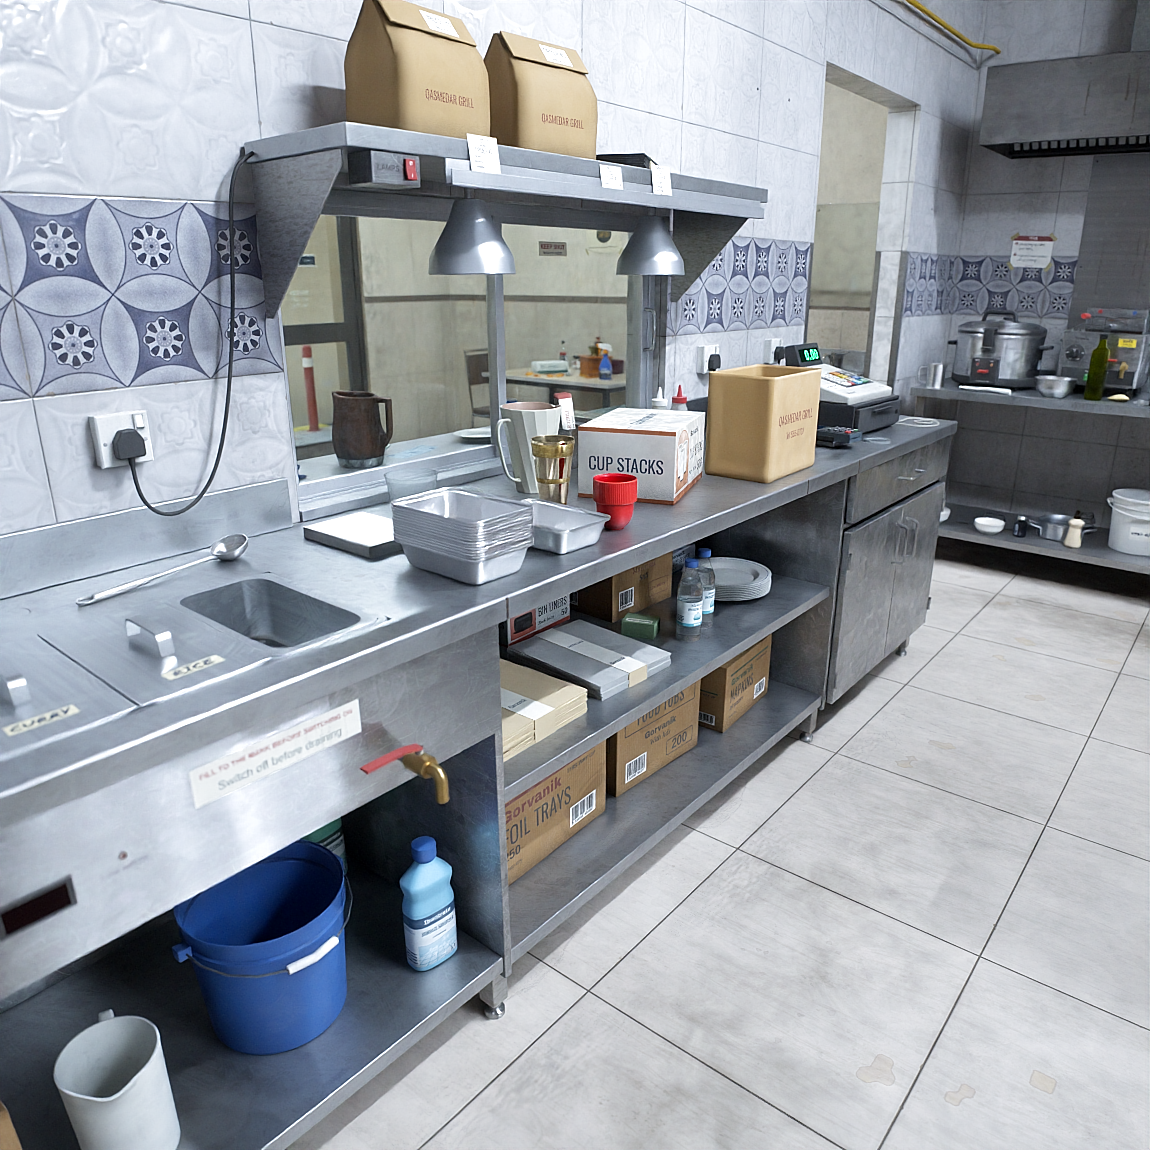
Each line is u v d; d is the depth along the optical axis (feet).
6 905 2.764
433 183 5.893
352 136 4.250
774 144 9.236
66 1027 4.633
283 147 4.562
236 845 3.438
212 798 3.305
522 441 6.203
